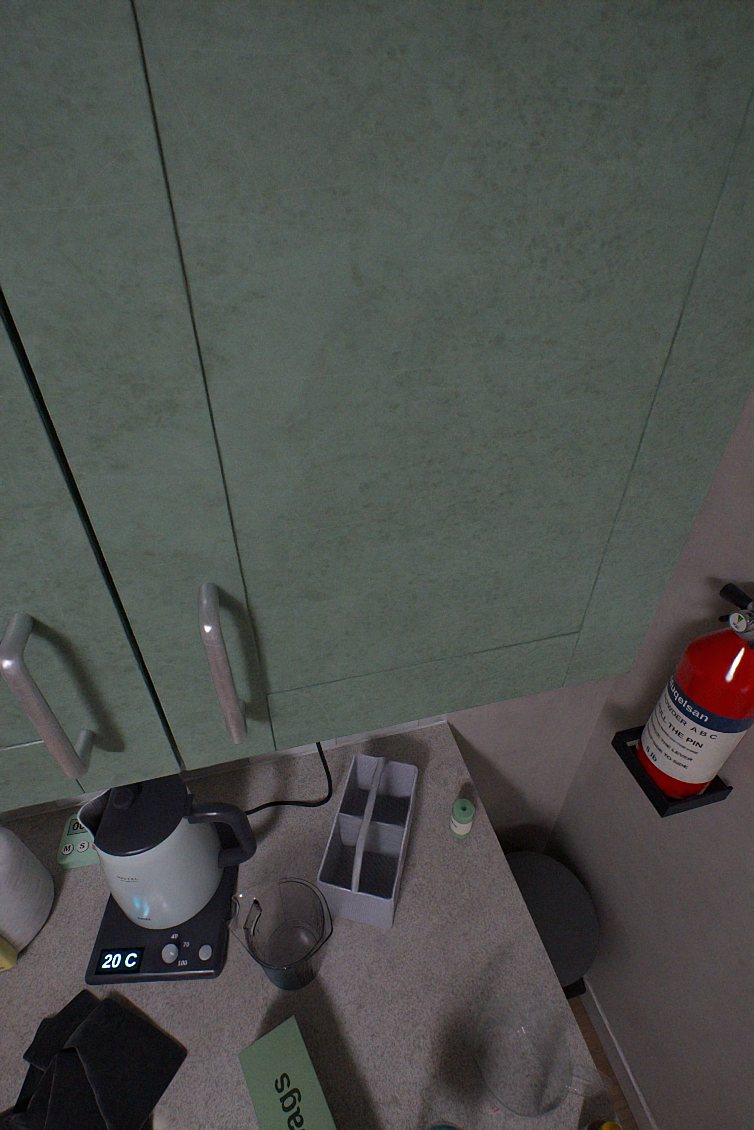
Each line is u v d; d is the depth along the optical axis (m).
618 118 0.207
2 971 0.692
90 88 0.164
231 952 0.710
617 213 0.228
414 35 0.178
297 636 0.328
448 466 0.283
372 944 0.717
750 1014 0.849
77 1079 0.593
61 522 0.245
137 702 0.324
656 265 0.246
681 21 0.194
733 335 0.276
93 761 0.345
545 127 0.203
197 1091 0.605
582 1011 1.380
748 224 0.243
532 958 0.705
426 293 0.228
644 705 0.987
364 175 0.197
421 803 0.871
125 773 0.360
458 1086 0.609
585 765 1.220
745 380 0.296
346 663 0.354
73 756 0.295
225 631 0.308
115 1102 0.582
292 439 0.252
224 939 0.709
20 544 0.246
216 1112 0.592
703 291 0.257
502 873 0.788
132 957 0.687
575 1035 0.644
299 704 0.363
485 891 0.769
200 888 0.704
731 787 0.788
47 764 0.336
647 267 0.246
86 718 0.321
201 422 0.234
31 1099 0.576
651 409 0.293
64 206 0.179
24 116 0.164
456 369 0.252
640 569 0.370
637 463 0.312
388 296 0.225
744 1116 0.896
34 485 0.232
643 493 0.327
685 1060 1.029
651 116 0.209
